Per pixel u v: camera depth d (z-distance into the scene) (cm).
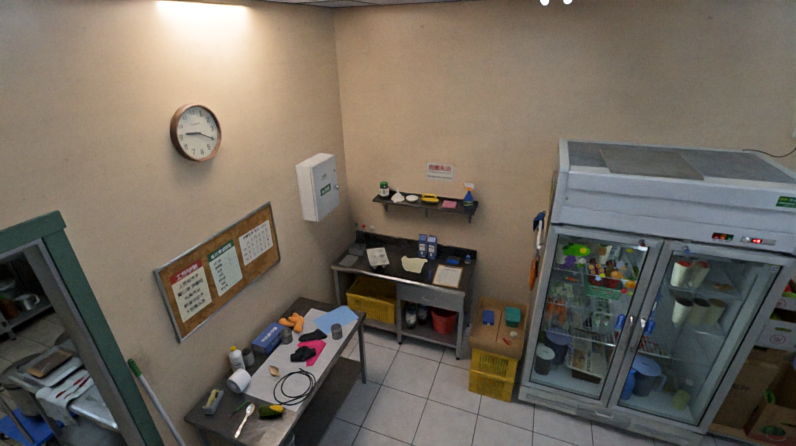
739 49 228.7
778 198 184.6
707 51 234.4
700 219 201.3
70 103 145.8
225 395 231.1
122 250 173.0
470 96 296.7
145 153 176.6
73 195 151.2
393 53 304.0
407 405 307.9
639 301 231.4
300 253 313.2
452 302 319.8
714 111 245.8
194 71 194.8
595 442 276.8
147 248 184.4
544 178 303.1
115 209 167.4
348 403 310.8
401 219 369.1
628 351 248.5
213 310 229.4
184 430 223.0
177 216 197.7
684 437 263.2
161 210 188.5
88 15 147.2
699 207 199.8
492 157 311.0
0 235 130.3
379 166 352.8
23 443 269.6
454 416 298.1
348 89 331.2
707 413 247.0
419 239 353.6
